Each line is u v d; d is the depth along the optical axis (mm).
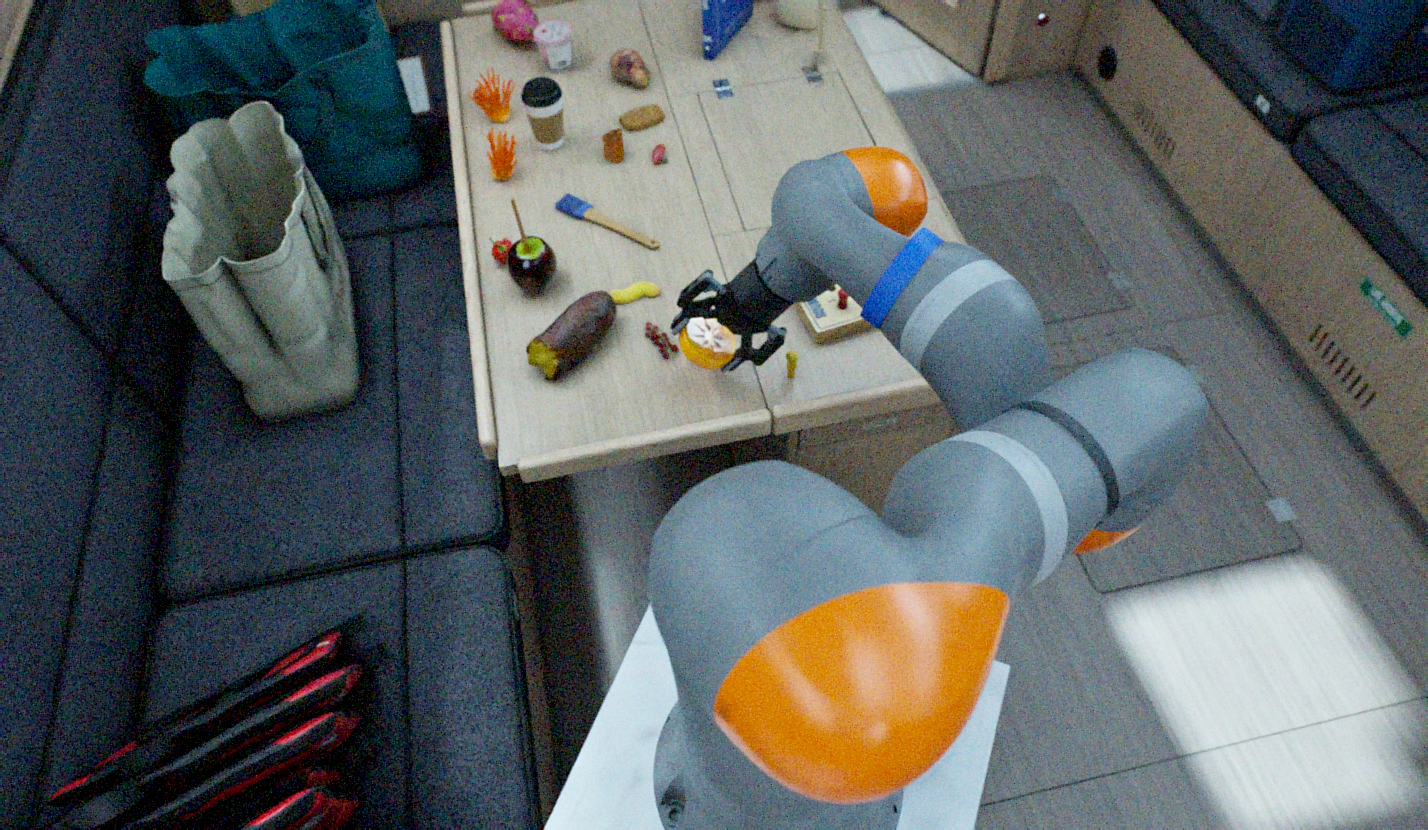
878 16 3123
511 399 1324
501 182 1592
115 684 1340
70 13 1658
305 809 851
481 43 1831
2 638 1142
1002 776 1708
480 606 1431
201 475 1581
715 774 768
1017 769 1714
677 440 1262
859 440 1469
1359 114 2054
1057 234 2509
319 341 1544
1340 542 1961
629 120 1658
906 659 571
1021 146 2721
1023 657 1836
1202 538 1975
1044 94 2859
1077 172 2650
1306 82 2116
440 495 1545
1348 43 2021
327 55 1914
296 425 1628
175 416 1706
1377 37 1981
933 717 571
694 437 1265
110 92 1716
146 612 1459
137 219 1711
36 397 1313
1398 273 1890
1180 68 2435
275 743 886
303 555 1491
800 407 1274
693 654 611
